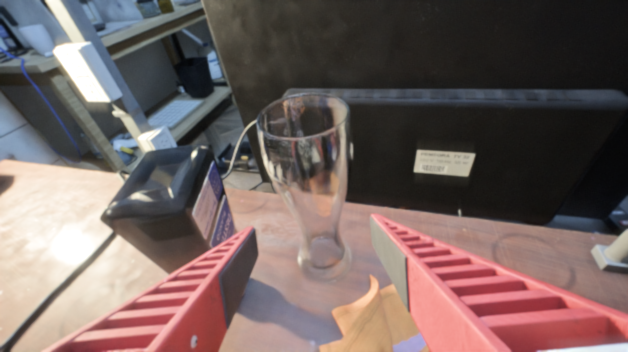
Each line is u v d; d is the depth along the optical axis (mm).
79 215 461
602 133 386
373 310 260
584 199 512
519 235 335
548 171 446
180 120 1919
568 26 354
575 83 394
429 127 451
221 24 478
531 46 379
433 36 403
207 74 2164
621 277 285
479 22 377
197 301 89
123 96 710
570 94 383
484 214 543
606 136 387
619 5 329
